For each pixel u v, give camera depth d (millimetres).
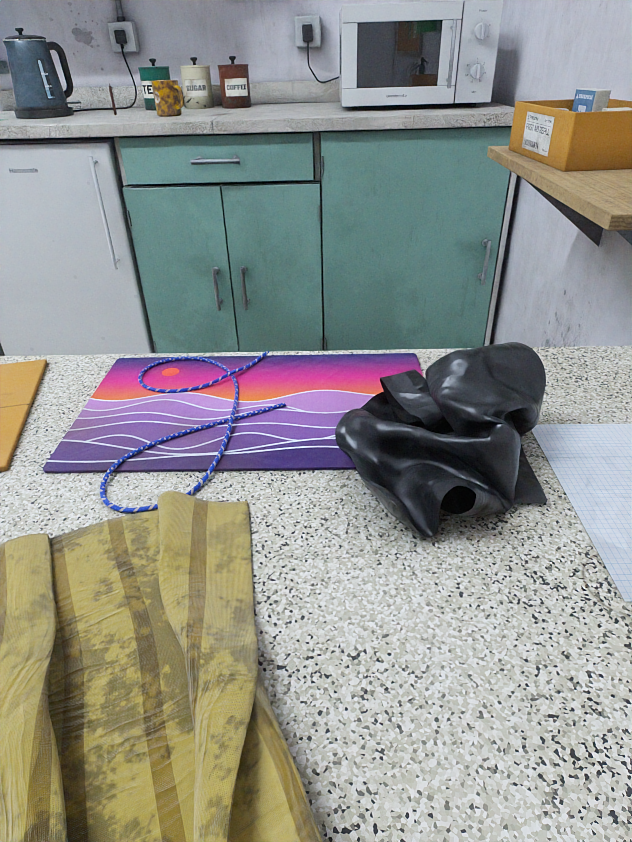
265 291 1903
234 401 580
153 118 1701
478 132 1629
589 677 325
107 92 2089
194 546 406
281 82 2064
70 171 1702
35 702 293
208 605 359
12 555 404
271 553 412
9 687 307
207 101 1982
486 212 1752
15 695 300
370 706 314
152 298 1923
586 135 877
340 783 281
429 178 1699
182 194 1734
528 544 413
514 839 260
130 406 586
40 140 1718
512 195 1723
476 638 348
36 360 675
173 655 343
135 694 322
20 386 621
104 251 1835
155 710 314
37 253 1842
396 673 330
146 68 1899
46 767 269
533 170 922
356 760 290
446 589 381
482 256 1828
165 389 606
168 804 274
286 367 651
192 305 1935
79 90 2087
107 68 2064
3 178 1716
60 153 1675
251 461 501
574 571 391
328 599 376
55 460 510
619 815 267
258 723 290
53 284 1900
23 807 254
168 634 355
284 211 1758
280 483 480
